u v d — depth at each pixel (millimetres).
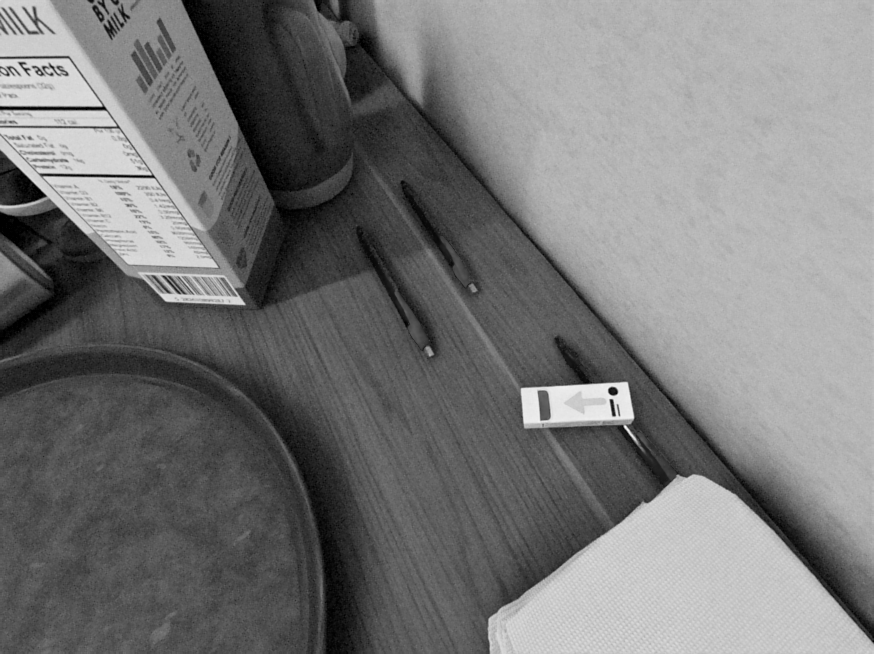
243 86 287
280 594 236
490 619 224
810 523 244
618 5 214
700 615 171
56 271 365
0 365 294
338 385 300
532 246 354
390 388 297
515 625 174
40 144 218
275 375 307
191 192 247
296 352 315
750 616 171
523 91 309
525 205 373
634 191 256
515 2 278
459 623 229
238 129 292
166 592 239
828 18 147
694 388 282
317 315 330
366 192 394
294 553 245
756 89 175
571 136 285
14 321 327
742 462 272
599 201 287
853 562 230
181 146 237
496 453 272
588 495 257
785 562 179
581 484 261
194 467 272
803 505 243
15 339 332
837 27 145
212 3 248
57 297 351
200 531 254
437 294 334
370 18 501
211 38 265
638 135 237
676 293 261
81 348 297
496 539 248
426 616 231
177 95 232
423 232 367
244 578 240
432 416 286
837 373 195
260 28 265
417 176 401
